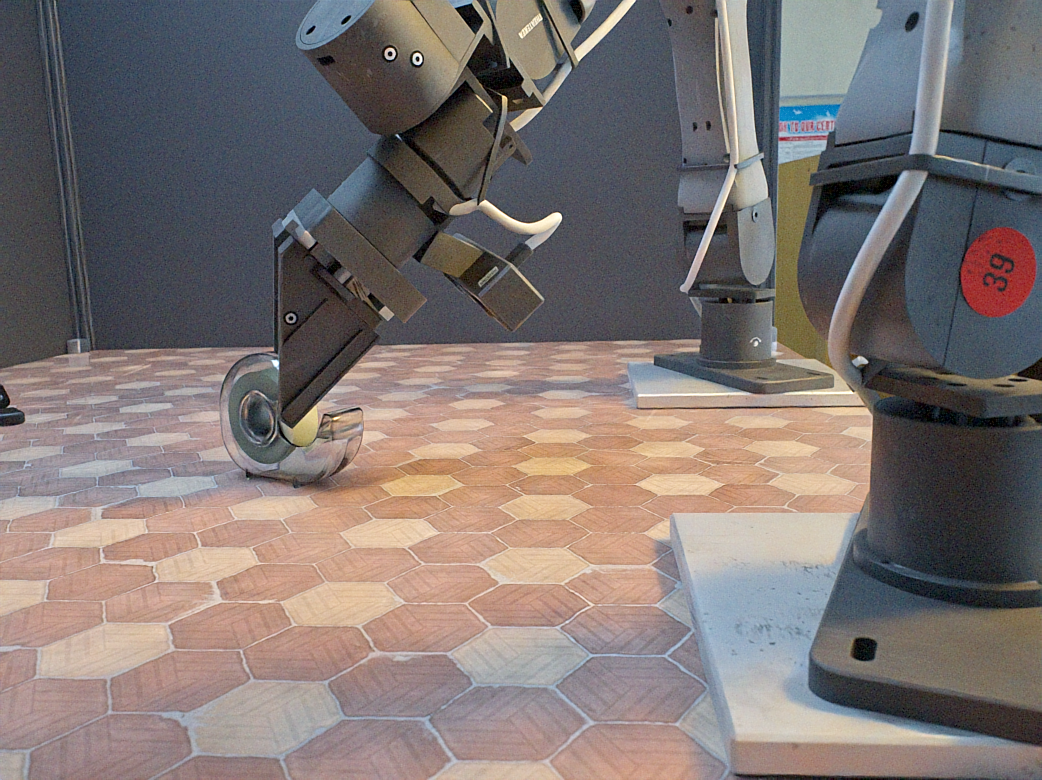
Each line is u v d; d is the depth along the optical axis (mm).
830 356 289
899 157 246
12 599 357
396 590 356
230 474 542
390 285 467
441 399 775
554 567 376
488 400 764
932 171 239
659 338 1158
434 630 318
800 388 700
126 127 1165
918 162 238
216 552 405
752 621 290
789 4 6252
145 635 321
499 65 499
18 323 1087
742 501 460
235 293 1193
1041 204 257
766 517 395
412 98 447
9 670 297
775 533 374
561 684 278
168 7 1133
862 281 259
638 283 1147
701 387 728
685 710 261
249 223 1174
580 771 232
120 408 774
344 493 494
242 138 1155
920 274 251
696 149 714
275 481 523
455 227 1153
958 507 275
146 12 1136
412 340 1185
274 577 373
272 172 1160
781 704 239
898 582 287
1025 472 269
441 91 453
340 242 452
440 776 232
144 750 248
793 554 349
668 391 714
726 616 295
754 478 502
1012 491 270
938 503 278
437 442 612
